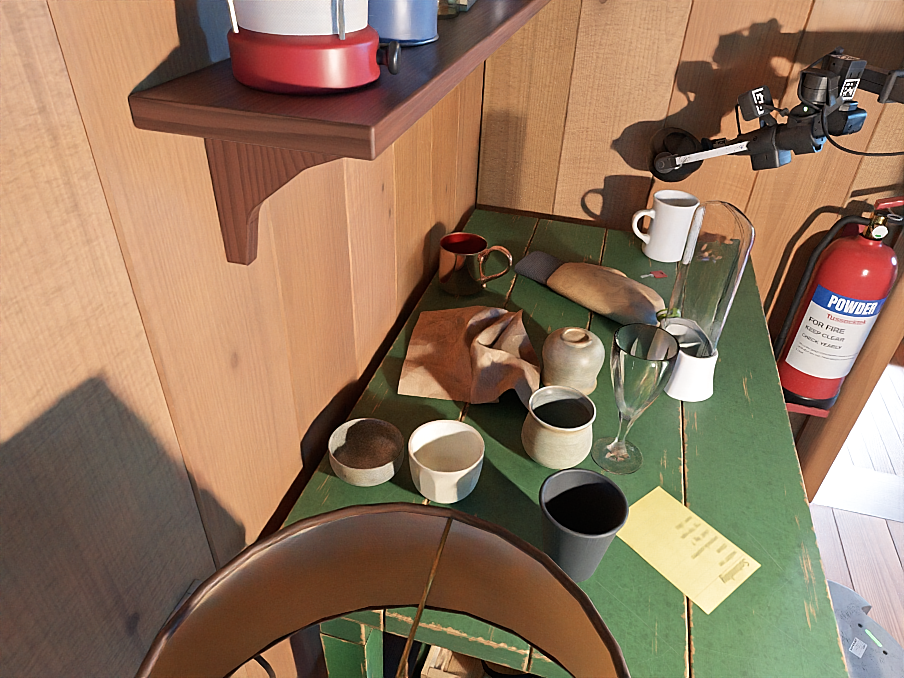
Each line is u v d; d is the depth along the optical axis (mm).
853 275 1254
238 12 417
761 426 892
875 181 1299
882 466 1902
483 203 1554
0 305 351
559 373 905
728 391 953
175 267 491
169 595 568
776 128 1064
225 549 652
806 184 1337
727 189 1385
